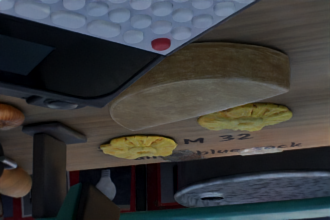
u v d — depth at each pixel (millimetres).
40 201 684
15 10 367
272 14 475
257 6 463
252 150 814
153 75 519
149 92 527
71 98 456
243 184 1703
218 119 681
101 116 682
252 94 534
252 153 827
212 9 390
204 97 538
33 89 439
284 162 1540
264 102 651
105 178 2223
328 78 594
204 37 509
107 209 153
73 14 379
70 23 383
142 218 648
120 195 2194
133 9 383
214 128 706
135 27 394
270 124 699
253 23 488
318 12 473
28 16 372
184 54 513
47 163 699
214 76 508
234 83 515
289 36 510
